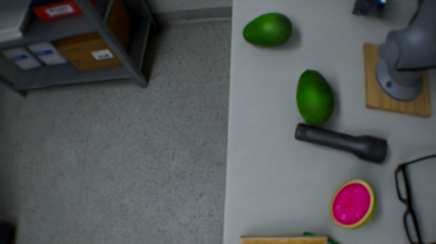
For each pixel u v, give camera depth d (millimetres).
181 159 1480
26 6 1219
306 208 484
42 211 1502
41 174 1582
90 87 1720
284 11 623
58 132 1655
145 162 1503
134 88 1660
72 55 1430
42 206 1513
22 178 1596
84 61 1493
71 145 1609
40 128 1691
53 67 1657
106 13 1159
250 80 578
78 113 1673
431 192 450
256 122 548
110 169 1521
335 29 589
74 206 1483
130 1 1591
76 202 1489
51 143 1639
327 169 500
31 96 1796
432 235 426
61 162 1584
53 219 1476
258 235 482
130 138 1561
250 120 551
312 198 488
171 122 1554
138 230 1392
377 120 512
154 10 1675
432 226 431
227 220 499
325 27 594
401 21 573
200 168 1450
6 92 1863
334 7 609
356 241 450
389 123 506
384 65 506
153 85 1646
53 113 1709
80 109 1679
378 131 505
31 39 1199
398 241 435
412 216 406
